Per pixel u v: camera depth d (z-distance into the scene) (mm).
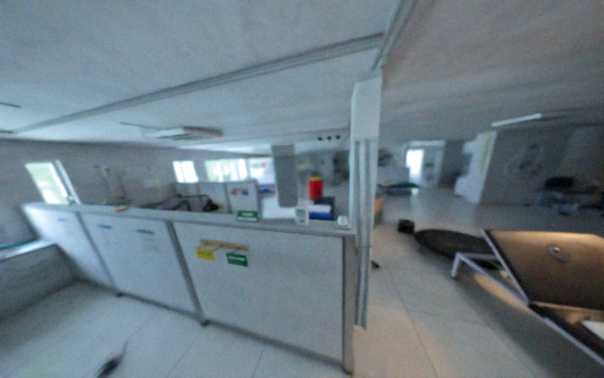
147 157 3144
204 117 1383
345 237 756
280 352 1174
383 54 629
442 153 6054
